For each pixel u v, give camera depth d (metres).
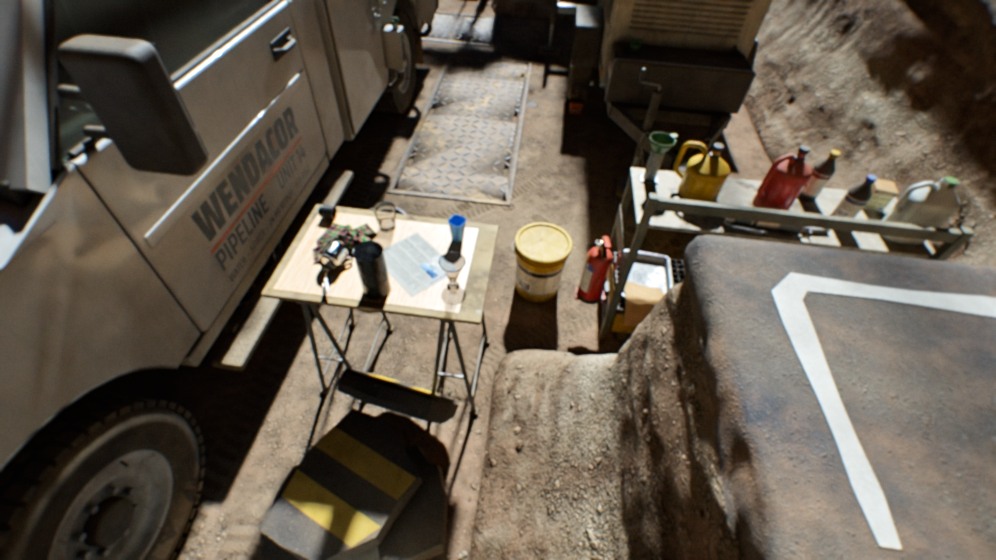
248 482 1.987
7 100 1.103
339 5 2.490
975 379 0.881
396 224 1.925
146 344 1.512
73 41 0.994
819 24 4.028
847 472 0.753
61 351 1.230
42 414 1.200
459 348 1.822
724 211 1.819
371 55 3.025
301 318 2.578
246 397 2.248
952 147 2.677
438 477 1.833
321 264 1.758
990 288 1.044
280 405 2.228
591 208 3.318
